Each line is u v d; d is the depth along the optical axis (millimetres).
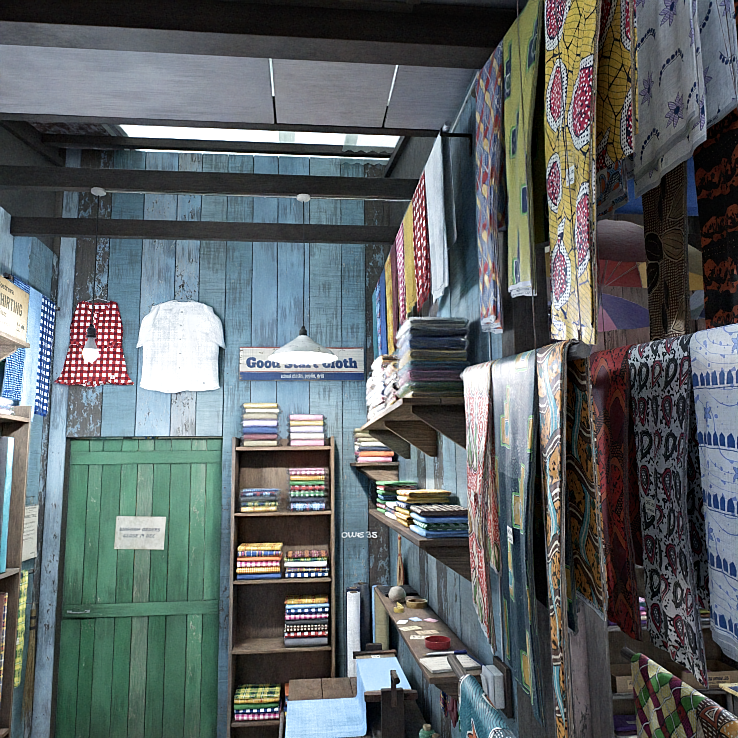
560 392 1020
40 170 2836
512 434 1247
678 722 1275
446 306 2432
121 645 3847
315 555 3689
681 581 1151
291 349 2727
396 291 3030
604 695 3788
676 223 1409
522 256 1353
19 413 2978
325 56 1803
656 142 1311
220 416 4014
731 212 1239
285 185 2941
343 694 3086
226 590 3867
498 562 1546
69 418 3920
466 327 2141
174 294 4111
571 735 996
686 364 1149
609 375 1437
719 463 1048
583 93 1047
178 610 3901
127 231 3442
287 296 4171
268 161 4293
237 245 4186
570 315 1170
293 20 1727
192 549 3968
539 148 1422
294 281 4190
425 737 2295
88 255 4078
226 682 3792
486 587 1400
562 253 1189
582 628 4047
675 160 1257
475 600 1573
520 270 1370
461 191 2213
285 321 4145
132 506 3970
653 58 1319
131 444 4023
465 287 2151
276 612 3865
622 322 3304
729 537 1017
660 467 1221
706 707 1202
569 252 1155
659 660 4055
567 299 1180
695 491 1213
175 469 4028
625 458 1357
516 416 1234
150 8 1690
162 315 3997
